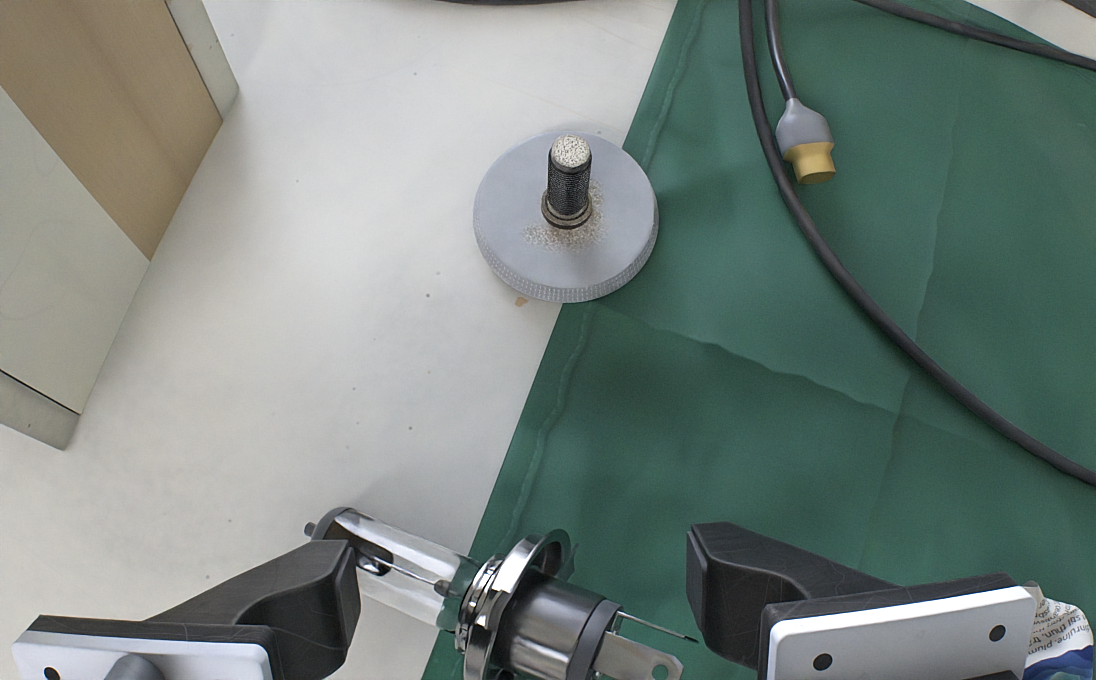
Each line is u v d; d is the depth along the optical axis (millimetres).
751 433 229
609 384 231
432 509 221
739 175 250
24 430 195
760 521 223
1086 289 247
